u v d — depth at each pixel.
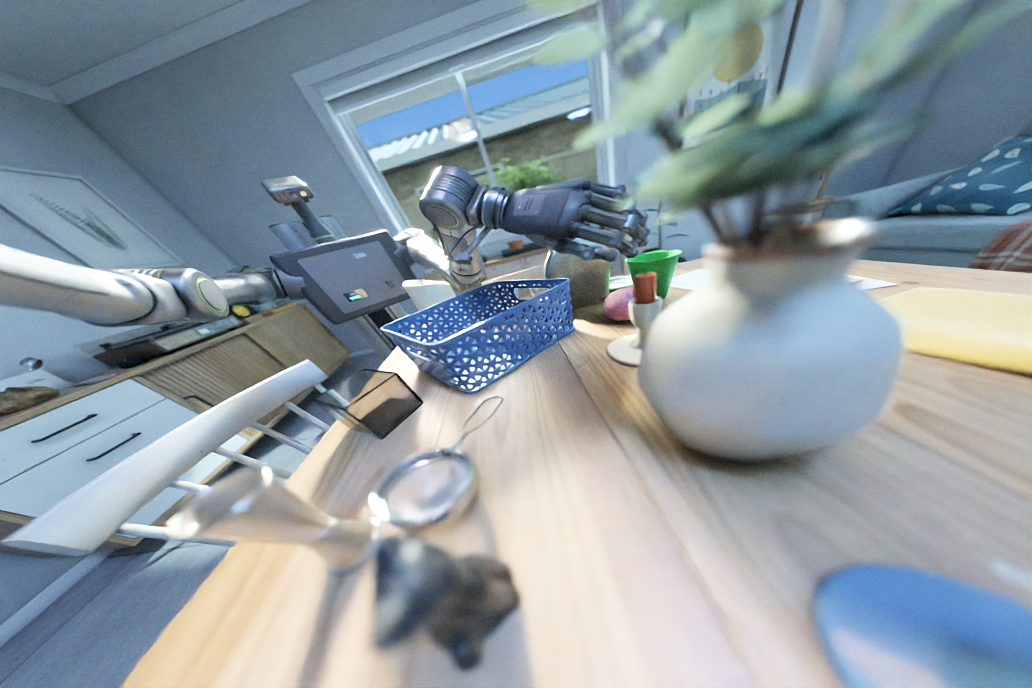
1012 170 1.085
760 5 0.093
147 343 1.121
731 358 0.124
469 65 1.411
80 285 0.241
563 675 0.121
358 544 0.188
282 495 0.151
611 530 0.169
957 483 0.148
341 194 1.746
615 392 0.287
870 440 0.180
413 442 0.294
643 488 0.188
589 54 0.116
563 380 0.331
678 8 0.070
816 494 0.159
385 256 0.875
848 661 0.102
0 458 0.737
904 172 1.722
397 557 0.099
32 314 1.107
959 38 0.065
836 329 0.107
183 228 1.764
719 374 0.131
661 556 0.151
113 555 1.068
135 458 0.336
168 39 1.272
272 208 1.784
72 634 0.818
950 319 0.258
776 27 0.097
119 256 1.413
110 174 1.504
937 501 0.143
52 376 1.021
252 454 1.491
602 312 0.500
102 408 0.933
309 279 0.772
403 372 0.474
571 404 0.287
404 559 0.099
